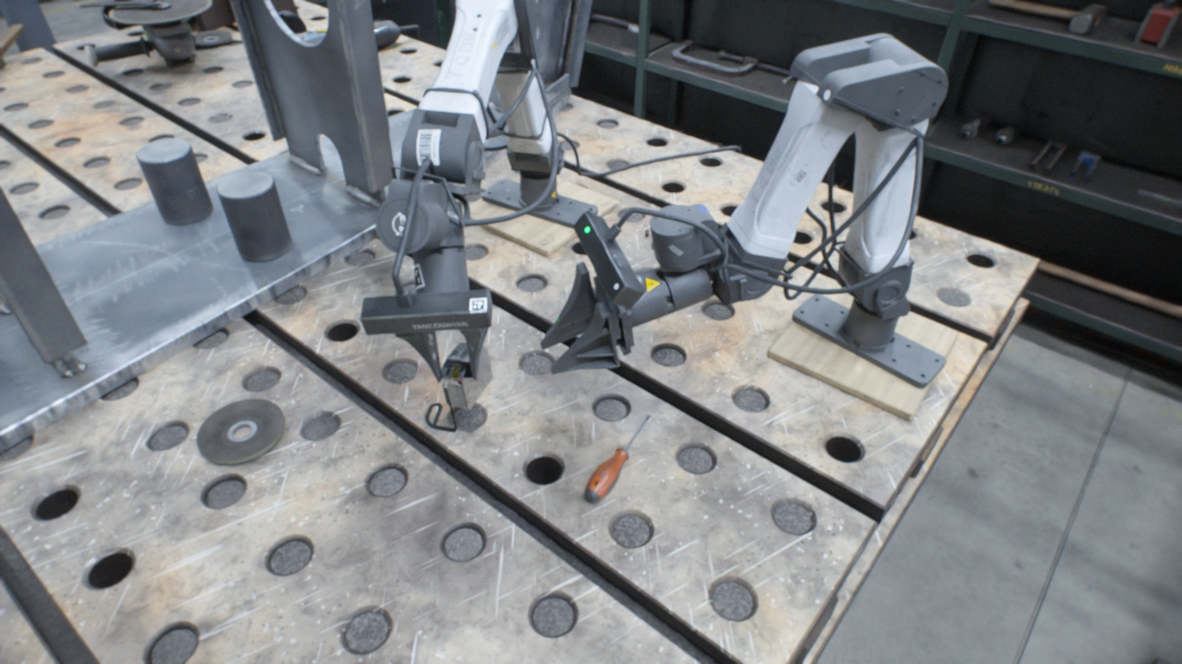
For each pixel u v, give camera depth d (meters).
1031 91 2.151
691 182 1.375
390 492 0.843
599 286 0.828
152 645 0.705
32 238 1.219
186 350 1.015
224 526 0.802
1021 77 2.149
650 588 0.750
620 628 0.718
